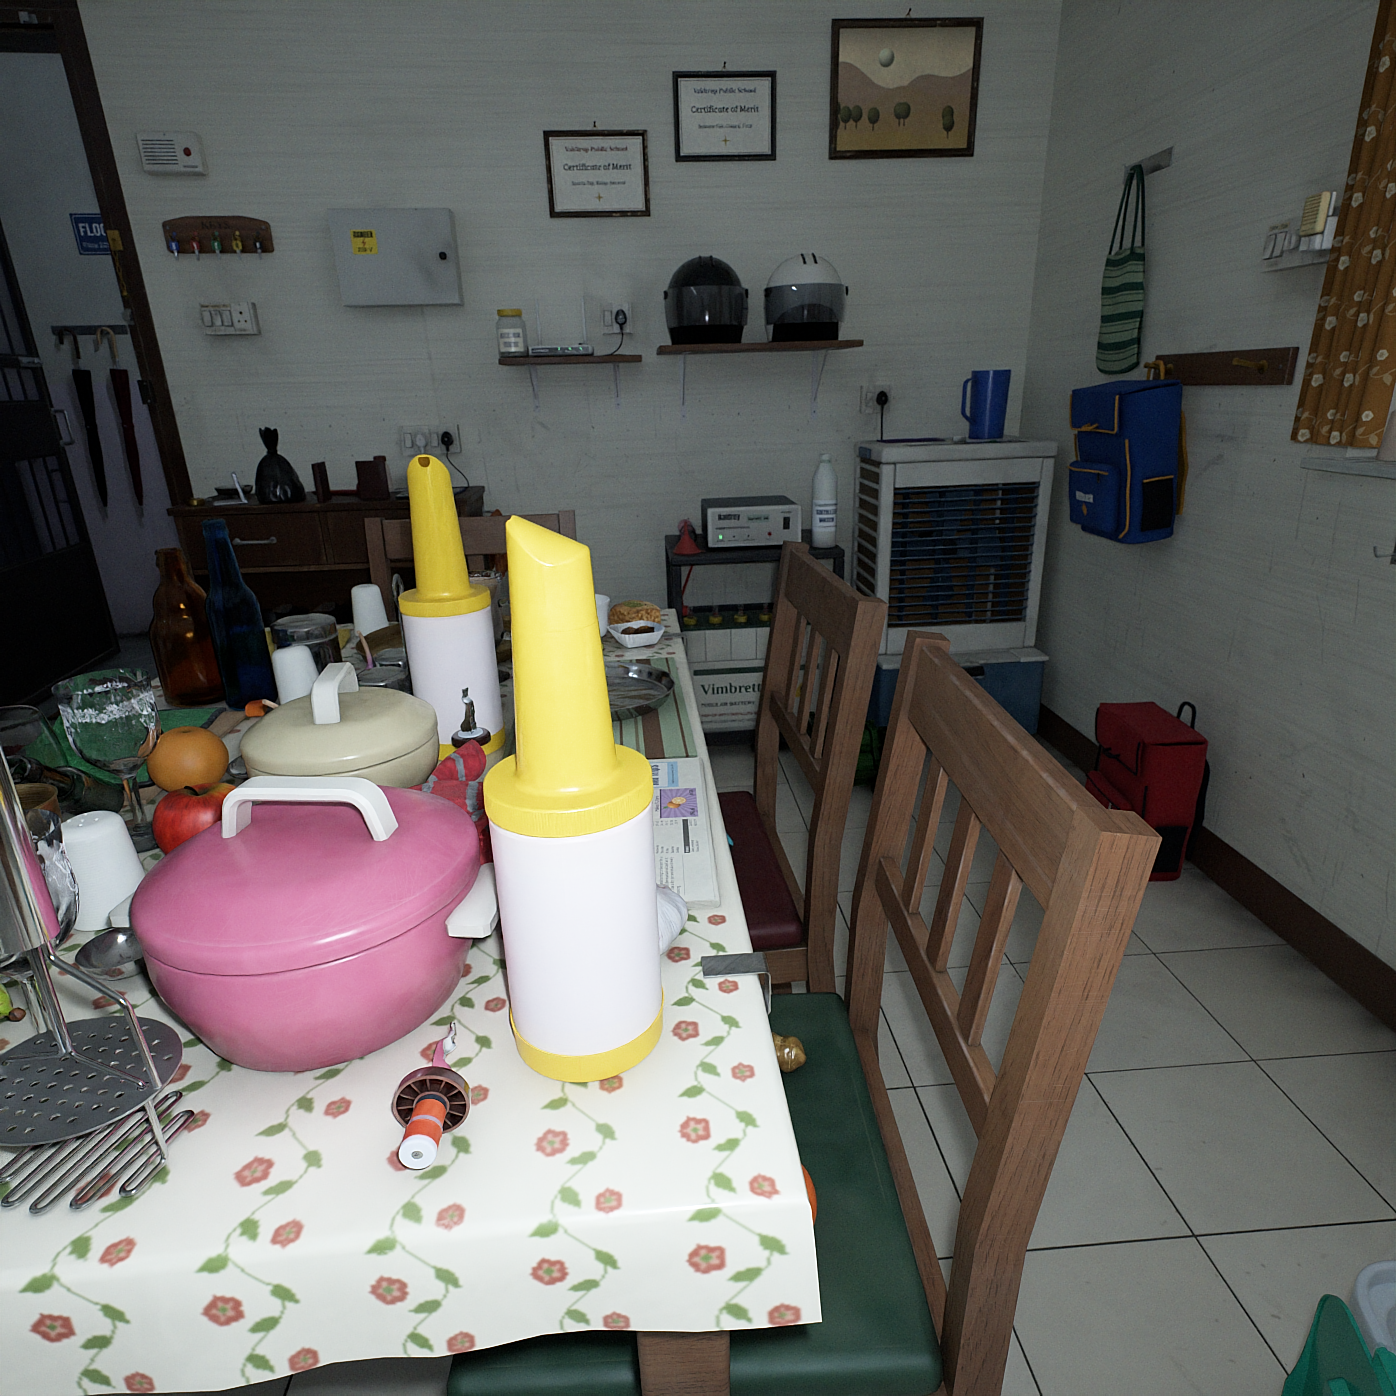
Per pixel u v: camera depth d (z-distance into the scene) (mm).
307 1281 421
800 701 1300
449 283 2574
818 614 1213
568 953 474
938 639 878
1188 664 2103
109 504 4220
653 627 1339
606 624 1371
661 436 2849
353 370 2710
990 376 2636
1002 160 2662
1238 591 1918
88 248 3858
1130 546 2319
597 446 2844
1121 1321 1118
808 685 1268
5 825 402
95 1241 423
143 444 4142
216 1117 491
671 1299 441
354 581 2915
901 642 2723
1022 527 2747
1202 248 1982
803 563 1313
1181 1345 1091
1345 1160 1334
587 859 457
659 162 2589
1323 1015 1627
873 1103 932
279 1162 461
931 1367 654
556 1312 441
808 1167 812
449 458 2819
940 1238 1227
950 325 2808
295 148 2506
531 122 2529
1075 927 519
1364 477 1581
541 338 2722
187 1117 488
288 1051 501
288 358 2684
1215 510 1978
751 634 2704
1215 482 1974
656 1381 522
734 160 2593
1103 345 2341
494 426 2797
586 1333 678
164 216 2536
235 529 2525
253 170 2515
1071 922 520
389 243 2528
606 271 2674
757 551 2594
